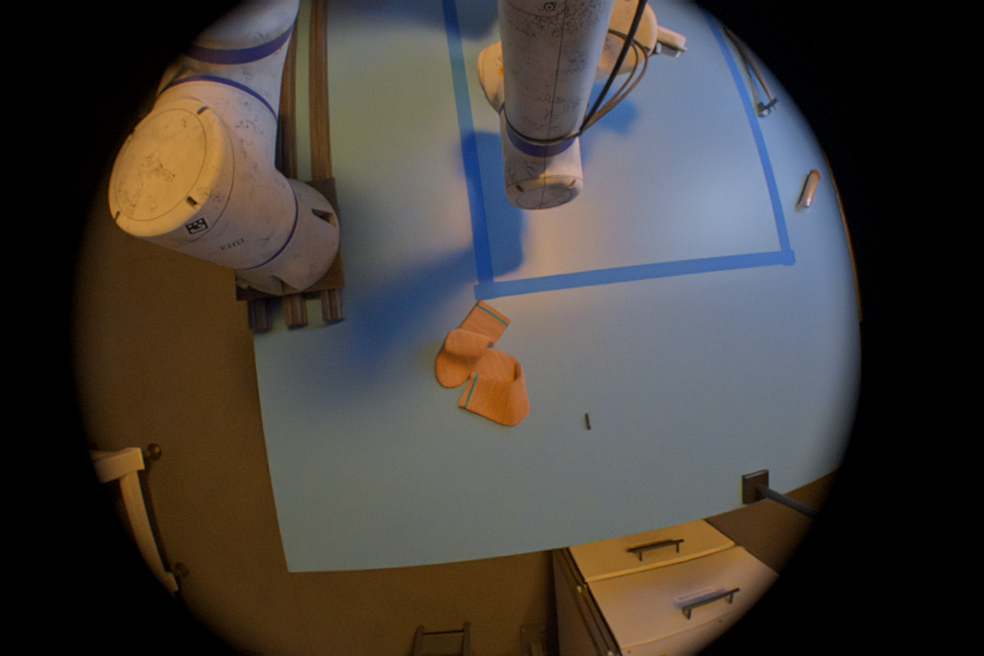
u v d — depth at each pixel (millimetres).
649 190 629
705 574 856
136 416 1300
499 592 1287
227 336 1319
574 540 602
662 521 604
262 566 1281
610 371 615
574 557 1066
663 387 615
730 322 621
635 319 619
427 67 636
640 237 625
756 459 610
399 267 619
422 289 618
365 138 629
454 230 623
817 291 625
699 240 626
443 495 603
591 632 768
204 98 317
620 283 622
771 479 609
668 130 635
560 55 231
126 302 1320
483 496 604
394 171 626
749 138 637
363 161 627
